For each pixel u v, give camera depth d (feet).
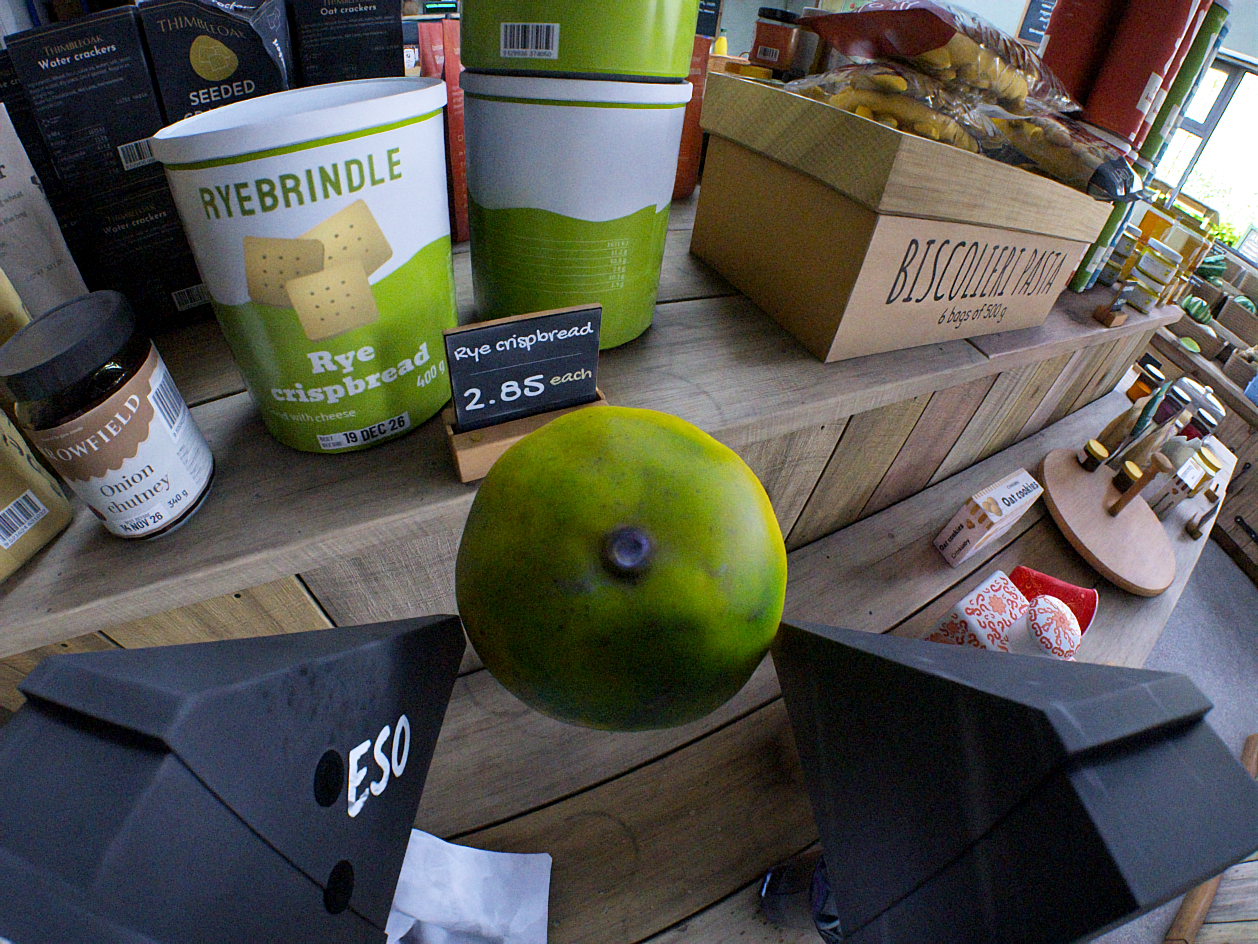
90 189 0.698
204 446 0.691
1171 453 2.751
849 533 1.976
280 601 0.896
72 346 0.412
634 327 1.060
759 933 1.017
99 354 0.446
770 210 1.123
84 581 0.559
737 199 1.214
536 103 0.670
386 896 0.221
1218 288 5.405
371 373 0.713
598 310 0.720
